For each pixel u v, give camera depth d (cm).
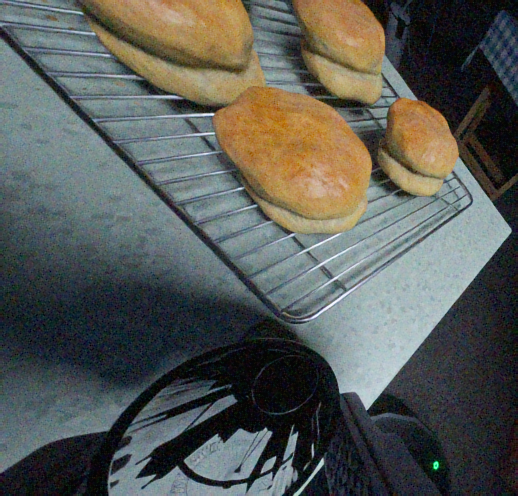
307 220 9.2
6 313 6.4
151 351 7.7
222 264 9.5
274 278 10.5
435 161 12.2
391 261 12.6
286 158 6.9
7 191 7.1
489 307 129.3
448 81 197.7
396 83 21.7
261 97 7.2
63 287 7.1
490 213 23.9
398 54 145.4
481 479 91.1
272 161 6.7
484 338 118.6
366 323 12.3
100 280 7.5
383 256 14.4
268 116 7.0
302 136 7.3
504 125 243.8
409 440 57.3
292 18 16.6
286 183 7.0
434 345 99.1
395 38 136.8
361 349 11.7
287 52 15.3
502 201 182.2
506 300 141.0
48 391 6.4
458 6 290.4
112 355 7.2
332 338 11.1
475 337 115.1
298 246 11.6
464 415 96.3
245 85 9.8
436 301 15.7
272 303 8.7
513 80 89.4
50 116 8.1
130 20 6.6
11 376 6.1
